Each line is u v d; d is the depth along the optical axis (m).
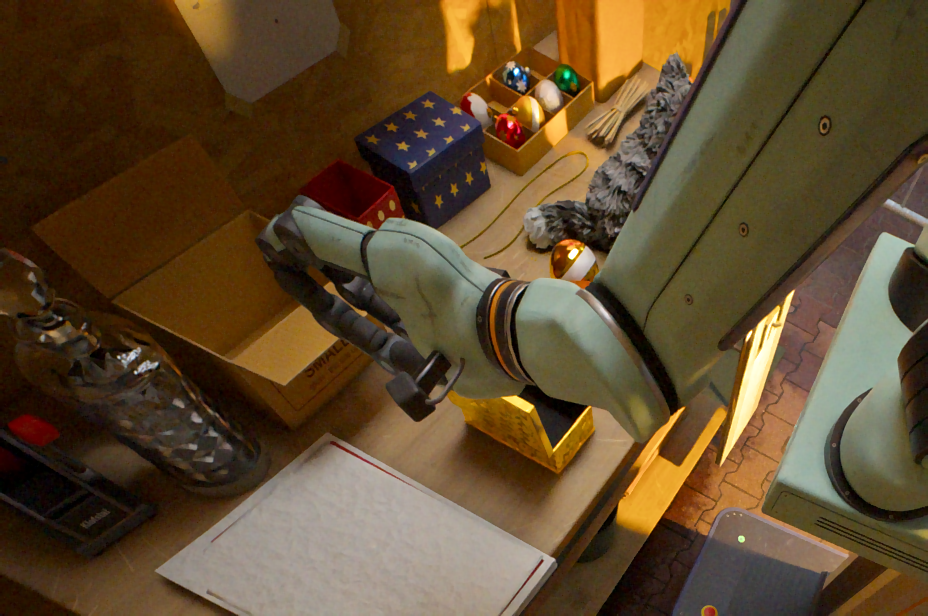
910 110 0.151
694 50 1.554
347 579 0.604
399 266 0.307
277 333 0.593
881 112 0.151
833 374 0.661
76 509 0.545
